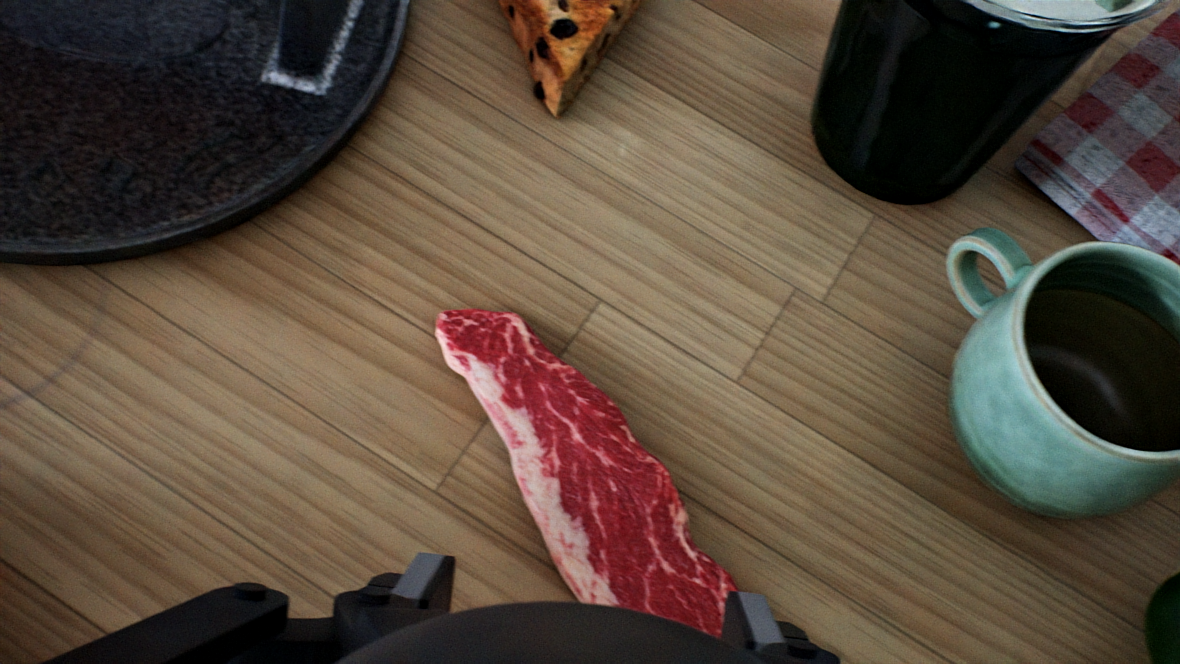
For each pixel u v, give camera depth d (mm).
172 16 452
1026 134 485
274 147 436
